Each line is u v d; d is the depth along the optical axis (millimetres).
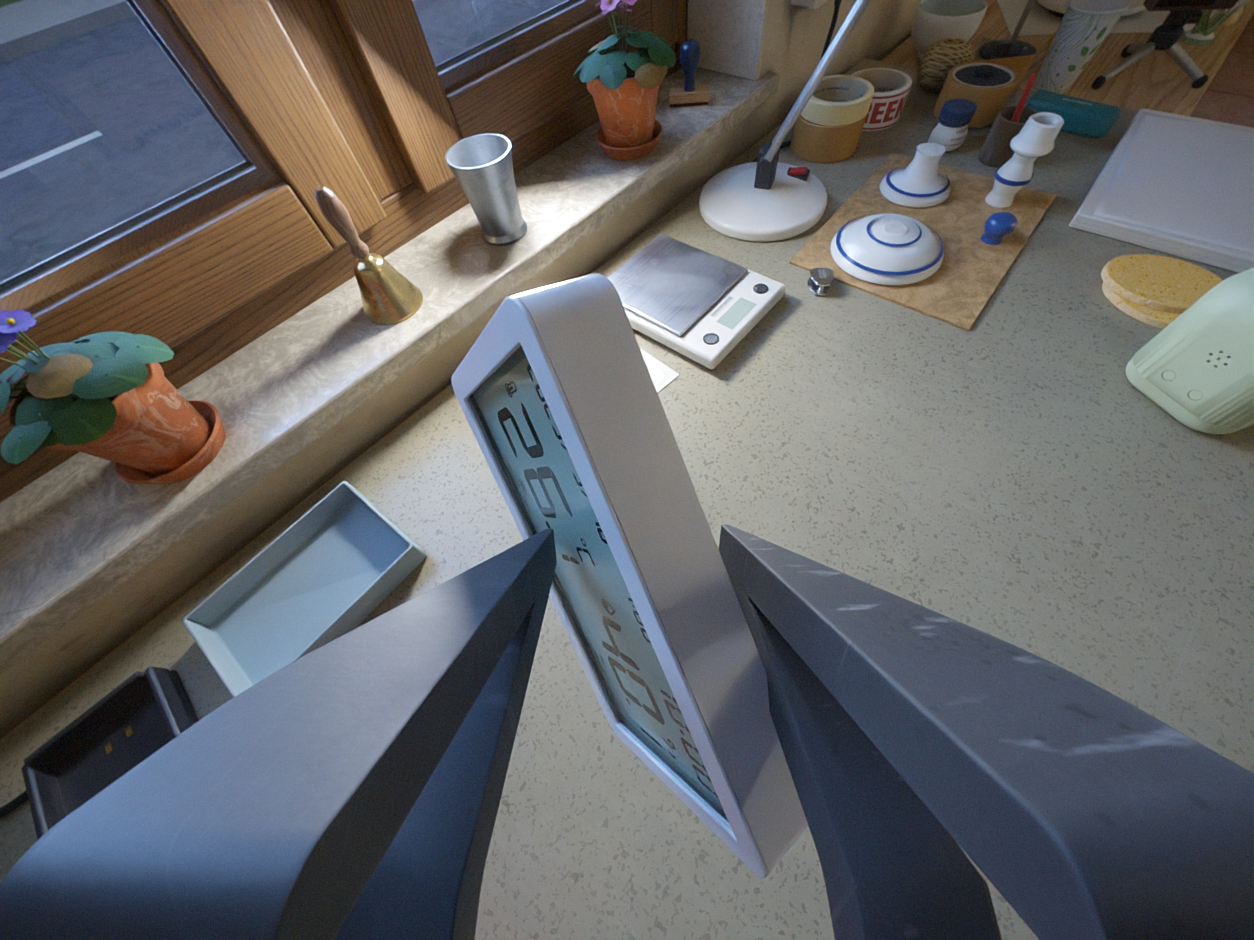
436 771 68
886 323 530
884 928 58
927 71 752
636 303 548
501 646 71
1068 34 734
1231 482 400
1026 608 366
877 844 62
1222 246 516
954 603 372
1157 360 426
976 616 366
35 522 407
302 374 470
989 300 532
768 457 456
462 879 59
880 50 940
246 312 485
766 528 419
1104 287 521
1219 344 383
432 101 490
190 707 383
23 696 404
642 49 536
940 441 447
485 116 539
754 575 86
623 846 315
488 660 65
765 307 535
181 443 399
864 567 394
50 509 413
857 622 60
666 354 538
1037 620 361
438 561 434
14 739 389
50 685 415
